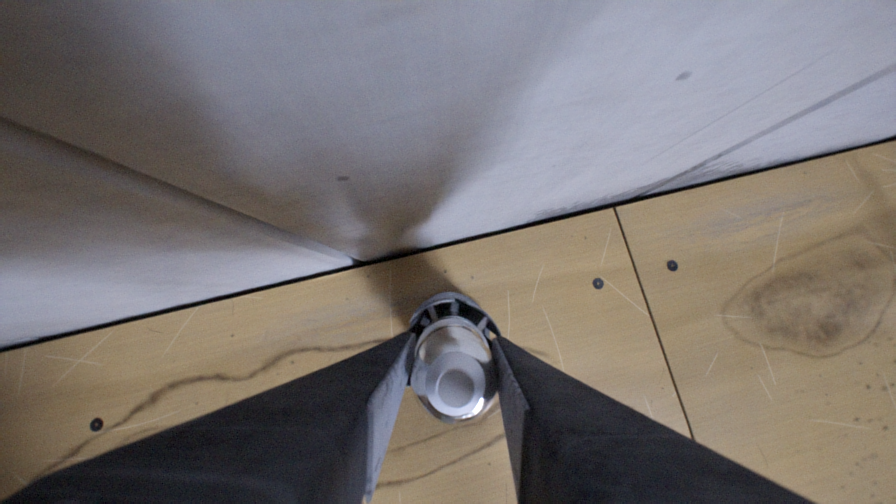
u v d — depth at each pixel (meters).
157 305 0.171
